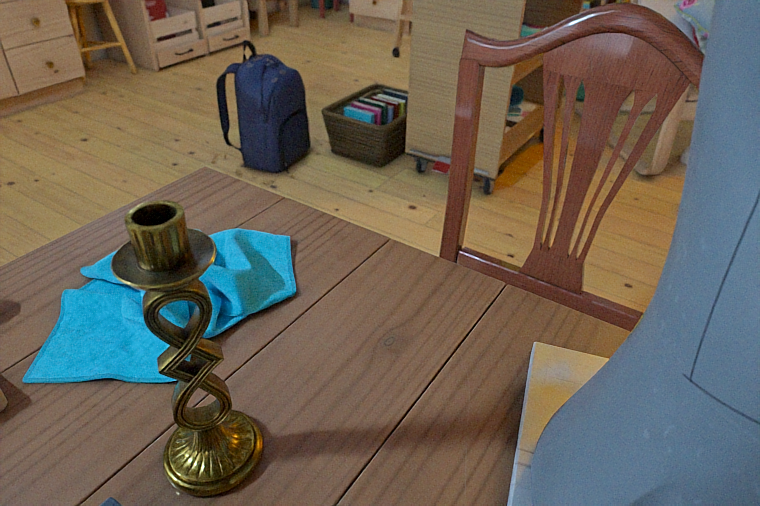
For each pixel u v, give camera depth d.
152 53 3.293
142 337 0.504
